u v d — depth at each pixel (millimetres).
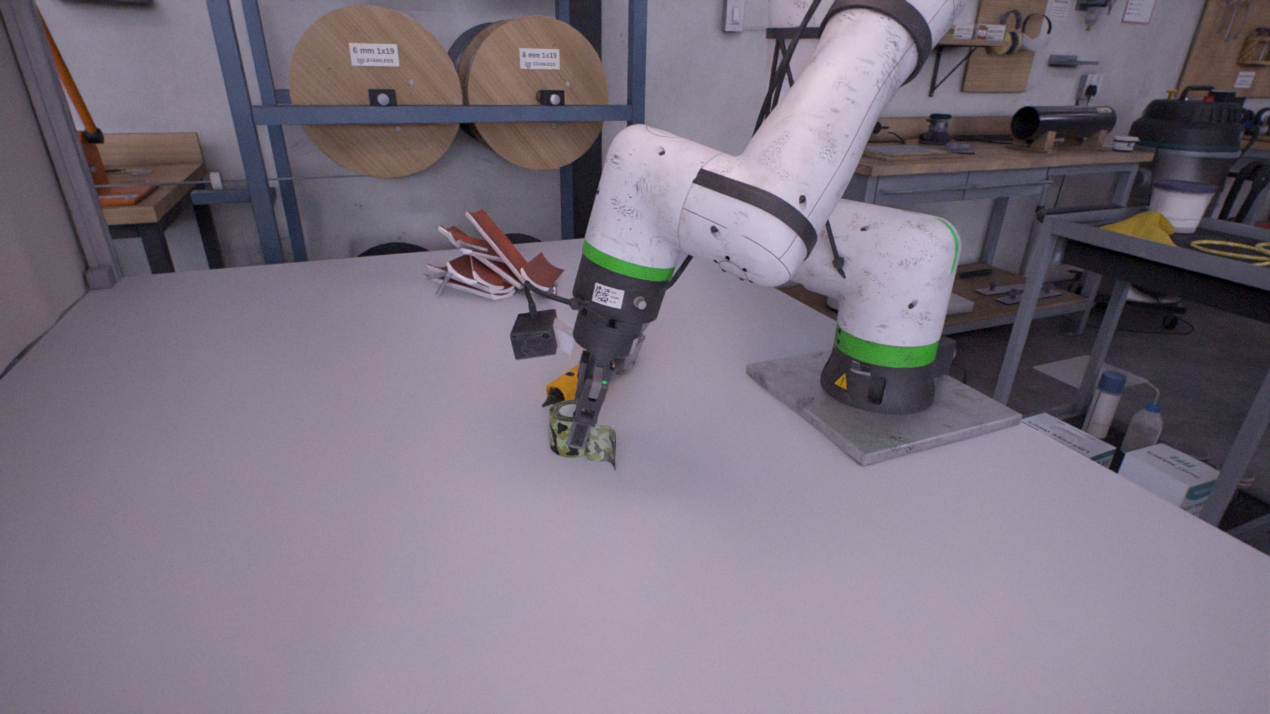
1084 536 675
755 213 575
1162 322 3508
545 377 975
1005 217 3725
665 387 956
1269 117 3530
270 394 906
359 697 487
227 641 530
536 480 740
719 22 2617
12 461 747
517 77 1757
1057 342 3215
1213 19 3719
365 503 695
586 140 1899
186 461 756
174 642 527
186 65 2008
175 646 524
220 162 2141
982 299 3168
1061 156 2729
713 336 1135
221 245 2236
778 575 613
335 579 594
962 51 3147
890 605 583
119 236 1498
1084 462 802
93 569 598
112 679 495
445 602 573
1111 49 3534
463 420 856
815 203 585
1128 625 569
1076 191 3879
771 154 586
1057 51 3387
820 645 541
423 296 1282
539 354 716
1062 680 516
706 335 1139
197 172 1942
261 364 991
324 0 2081
